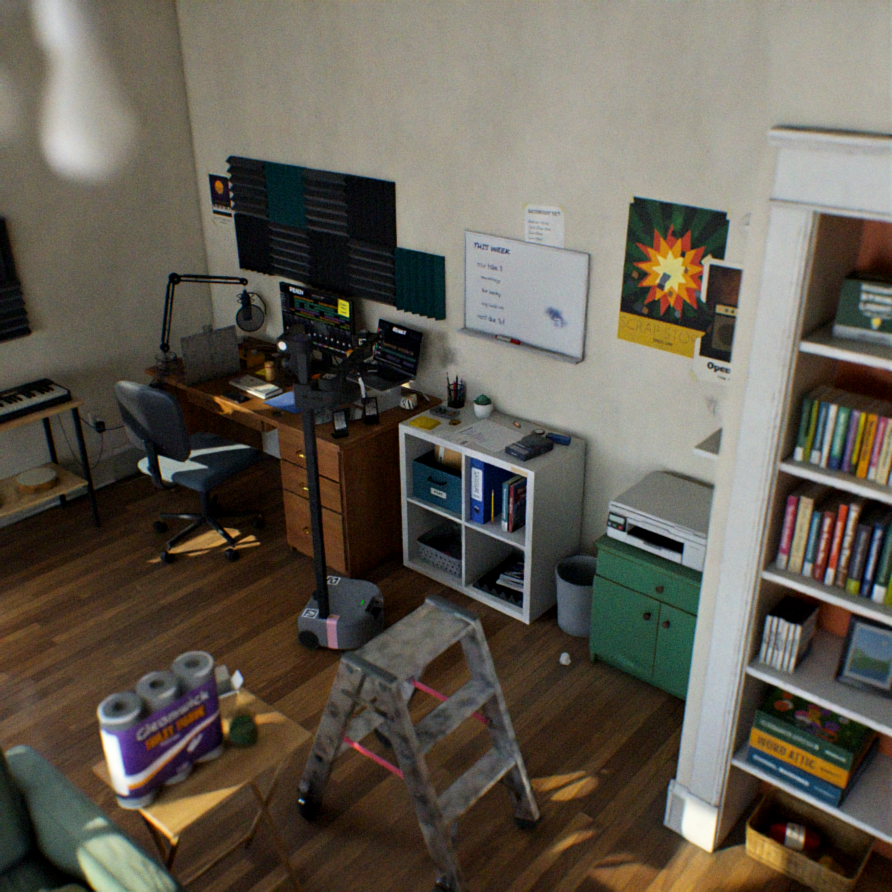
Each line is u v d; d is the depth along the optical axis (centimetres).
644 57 348.7
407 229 453.6
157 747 250.2
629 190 371.2
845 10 208.5
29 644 422.3
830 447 252.0
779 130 222.1
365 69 436.3
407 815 334.9
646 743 365.7
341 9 433.2
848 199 219.8
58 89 61.7
